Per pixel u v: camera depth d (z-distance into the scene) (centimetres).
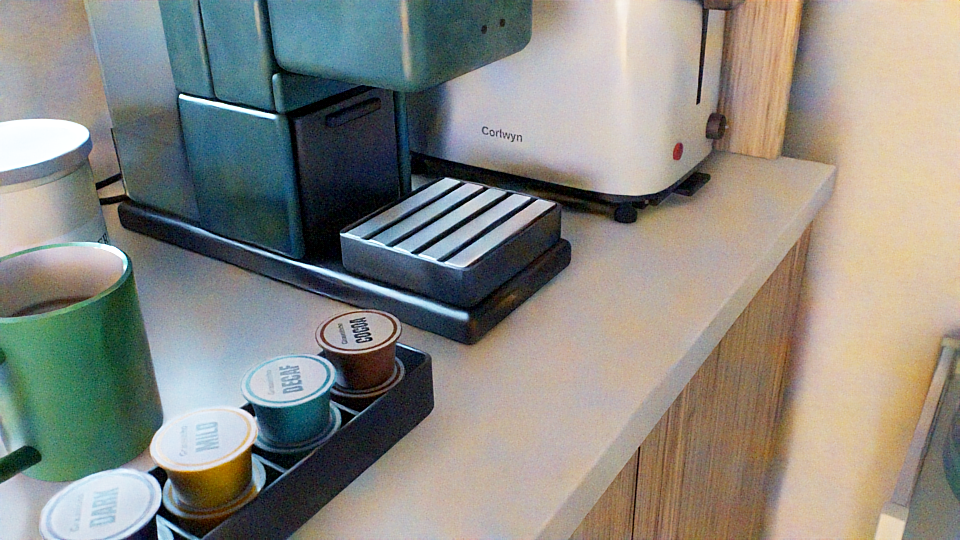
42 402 40.1
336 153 59.0
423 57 46.7
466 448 44.5
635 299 57.7
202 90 56.7
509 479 42.4
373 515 40.4
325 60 49.6
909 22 90.3
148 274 62.3
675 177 68.9
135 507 33.2
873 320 105.3
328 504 41.1
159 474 38.7
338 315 45.6
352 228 57.1
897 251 100.4
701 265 61.8
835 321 108.1
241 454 35.9
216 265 63.4
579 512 43.1
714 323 55.9
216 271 62.5
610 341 53.2
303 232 58.3
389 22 46.0
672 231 66.8
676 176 69.0
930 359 103.4
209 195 60.9
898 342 104.7
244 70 53.7
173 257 64.7
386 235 55.6
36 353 38.9
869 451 112.7
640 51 61.8
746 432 79.2
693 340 53.2
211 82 56.4
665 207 70.9
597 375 50.0
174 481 36.2
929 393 88.5
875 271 102.8
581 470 42.9
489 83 69.0
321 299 58.6
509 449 44.4
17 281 44.2
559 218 59.4
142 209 67.3
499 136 70.5
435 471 43.0
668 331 54.1
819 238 104.9
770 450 92.2
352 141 60.1
